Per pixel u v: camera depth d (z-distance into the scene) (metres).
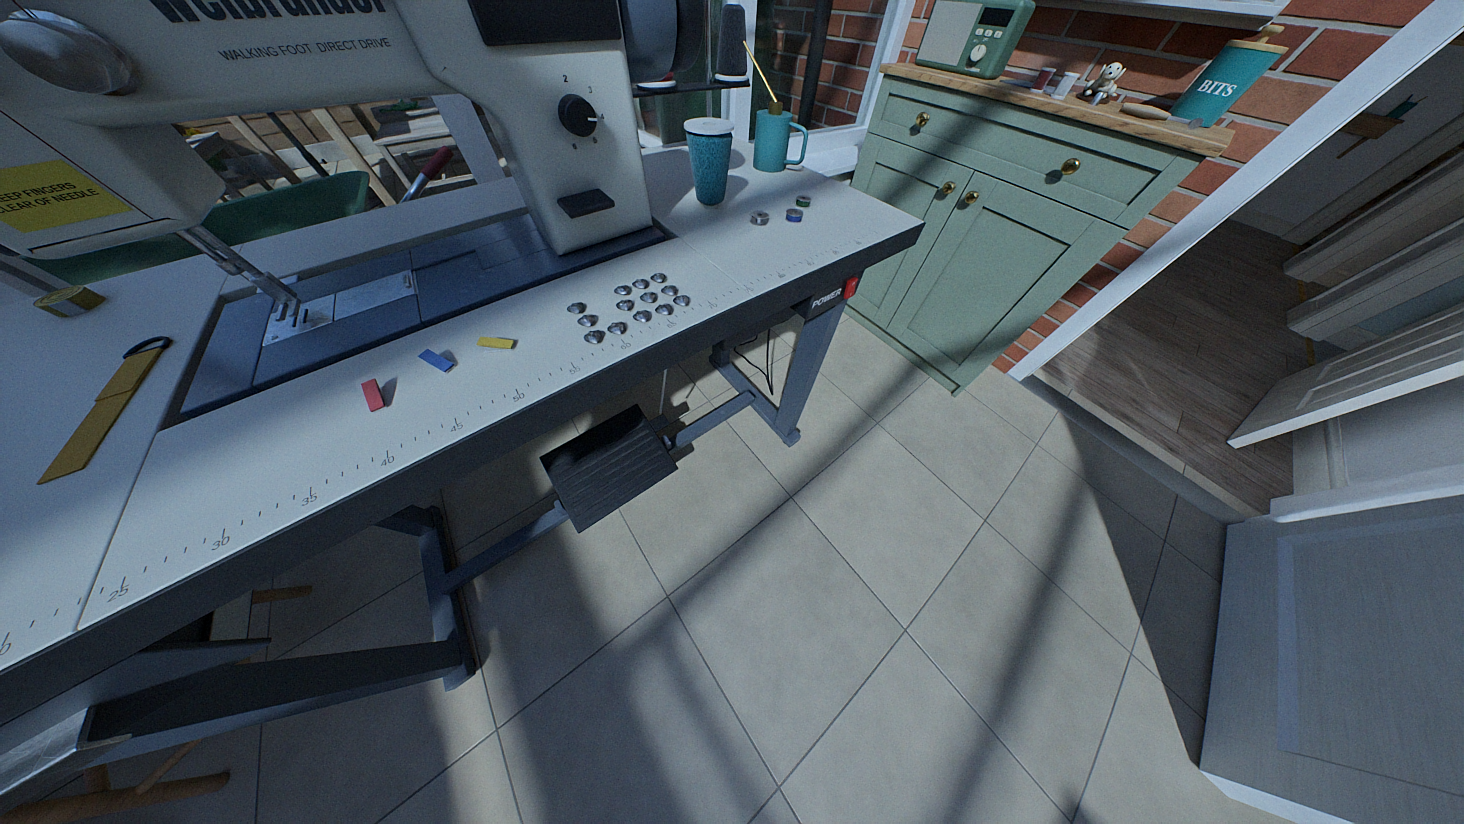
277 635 0.682
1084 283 0.961
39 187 0.149
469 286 0.326
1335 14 0.486
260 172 2.385
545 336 0.285
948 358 1.140
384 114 1.998
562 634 0.728
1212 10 0.541
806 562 0.852
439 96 0.512
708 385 1.203
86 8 0.130
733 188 0.503
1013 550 0.880
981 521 0.930
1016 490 0.993
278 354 0.260
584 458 0.844
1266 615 0.694
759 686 0.688
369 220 0.415
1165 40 0.637
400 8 0.184
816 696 0.679
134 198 0.171
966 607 0.792
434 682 0.657
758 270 0.360
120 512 0.176
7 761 0.152
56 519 0.171
